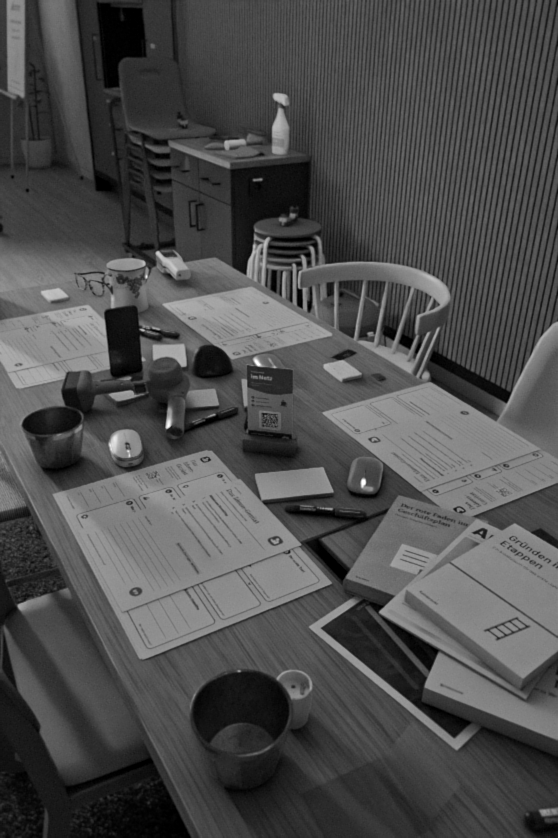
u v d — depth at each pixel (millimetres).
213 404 1535
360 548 1146
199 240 3861
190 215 3789
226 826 755
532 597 982
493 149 2600
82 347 1793
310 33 3337
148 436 1433
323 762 821
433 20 2694
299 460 1366
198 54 4306
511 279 2670
